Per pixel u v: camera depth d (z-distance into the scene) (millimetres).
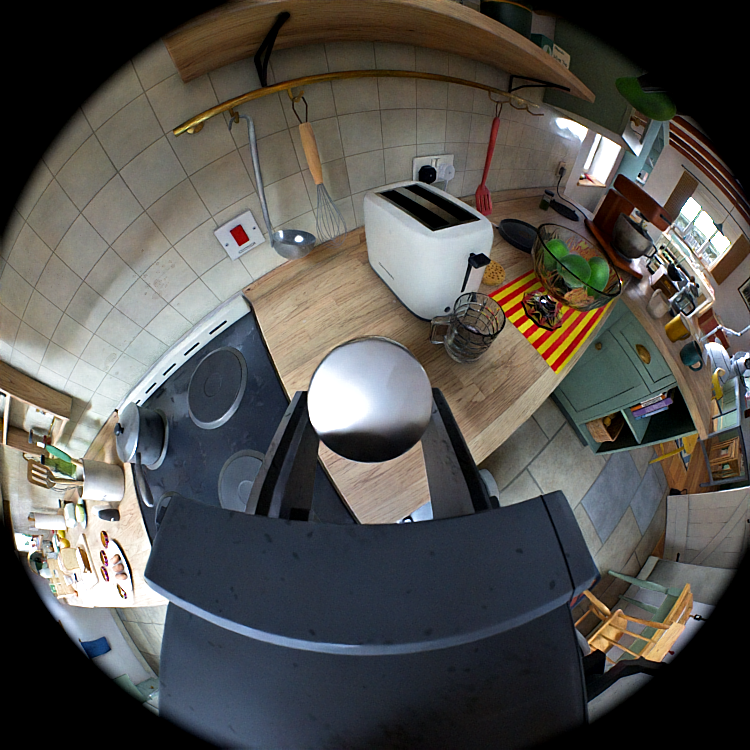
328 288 495
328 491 337
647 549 602
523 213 616
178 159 149
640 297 448
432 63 150
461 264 308
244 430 385
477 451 340
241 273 427
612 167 666
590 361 792
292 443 66
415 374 74
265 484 51
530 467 1095
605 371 724
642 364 511
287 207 365
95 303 193
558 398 1110
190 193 215
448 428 71
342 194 406
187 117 97
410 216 294
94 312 200
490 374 388
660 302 351
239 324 488
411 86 205
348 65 134
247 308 486
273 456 60
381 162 372
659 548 543
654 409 527
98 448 362
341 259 534
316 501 331
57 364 150
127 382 369
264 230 379
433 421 76
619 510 846
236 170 237
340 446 73
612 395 725
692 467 699
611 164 651
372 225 365
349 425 73
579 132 359
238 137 185
